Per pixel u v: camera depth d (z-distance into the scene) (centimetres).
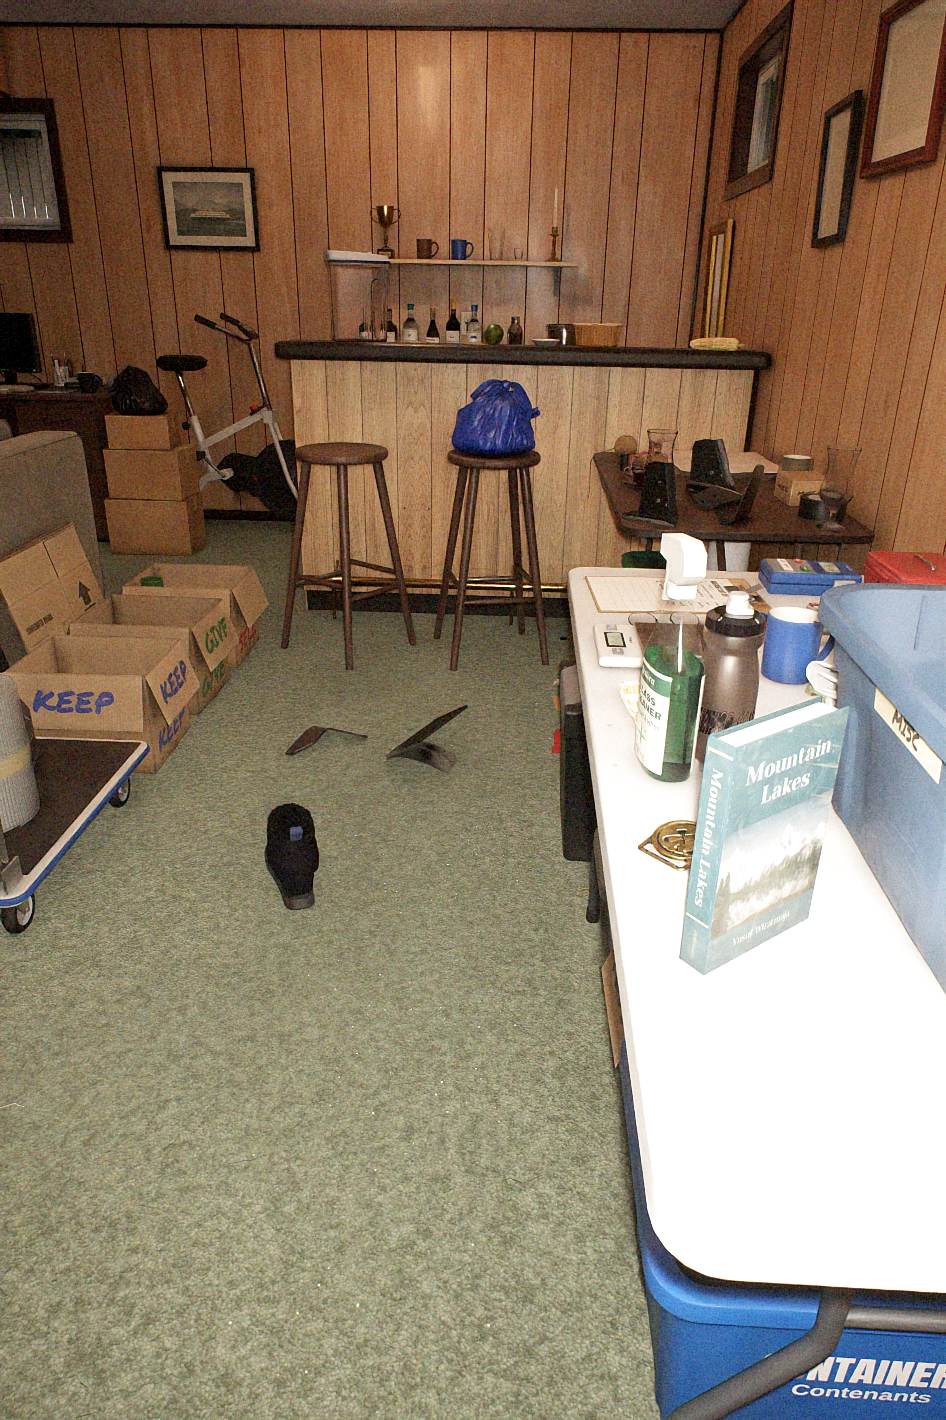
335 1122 155.3
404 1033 174.2
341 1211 140.4
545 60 457.0
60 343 521.2
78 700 254.4
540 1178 146.2
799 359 304.1
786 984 77.2
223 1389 117.4
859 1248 56.5
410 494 380.2
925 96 211.3
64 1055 167.7
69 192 490.5
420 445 372.2
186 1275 130.8
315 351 342.2
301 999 182.1
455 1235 137.1
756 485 237.2
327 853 229.4
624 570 192.6
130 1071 164.6
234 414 532.1
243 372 522.7
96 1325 124.3
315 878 219.5
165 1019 176.4
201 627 297.4
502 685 329.6
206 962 191.5
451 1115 157.1
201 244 496.9
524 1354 121.9
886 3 239.5
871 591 102.1
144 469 463.0
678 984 77.0
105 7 433.1
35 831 207.9
